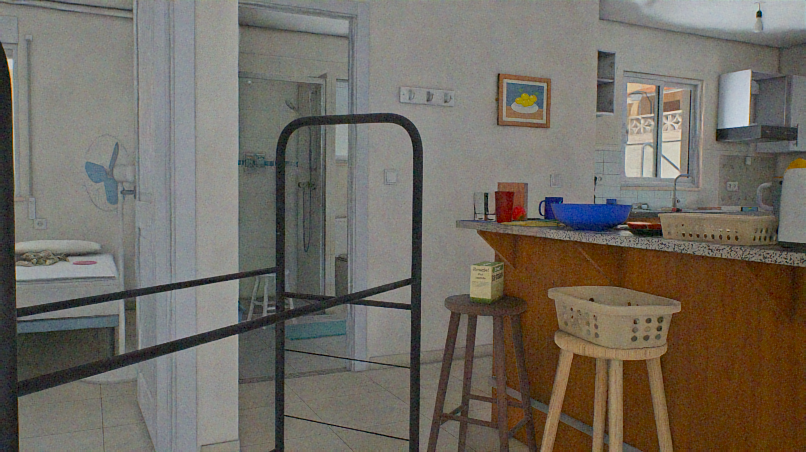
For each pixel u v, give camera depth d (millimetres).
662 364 2047
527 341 2679
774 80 6146
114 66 5407
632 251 2155
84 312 3647
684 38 5928
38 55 5167
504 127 4127
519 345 2363
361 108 3692
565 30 4294
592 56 4403
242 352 4165
